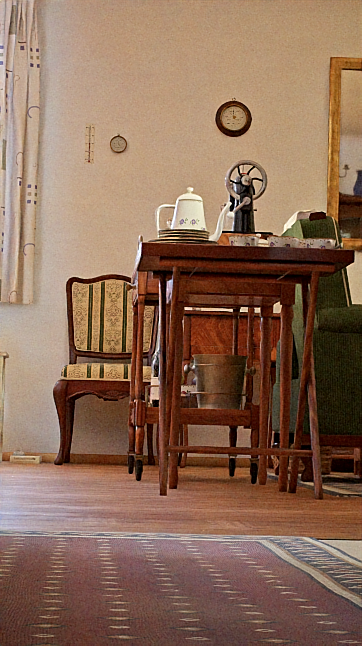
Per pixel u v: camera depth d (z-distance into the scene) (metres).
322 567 1.959
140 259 4.288
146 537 2.405
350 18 7.724
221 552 2.202
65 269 7.551
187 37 7.664
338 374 5.354
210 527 2.856
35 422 7.495
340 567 1.952
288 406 4.667
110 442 7.512
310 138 7.672
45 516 3.050
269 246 4.273
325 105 7.688
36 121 7.467
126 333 7.439
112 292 7.480
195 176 7.622
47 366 7.515
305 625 1.398
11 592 1.604
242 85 7.666
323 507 3.743
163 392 4.334
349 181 7.664
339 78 7.671
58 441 7.497
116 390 6.985
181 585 1.724
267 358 5.194
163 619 1.414
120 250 7.575
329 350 5.358
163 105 7.634
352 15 7.726
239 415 5.246
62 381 6.978
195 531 2.739
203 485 4.979
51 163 7.580
